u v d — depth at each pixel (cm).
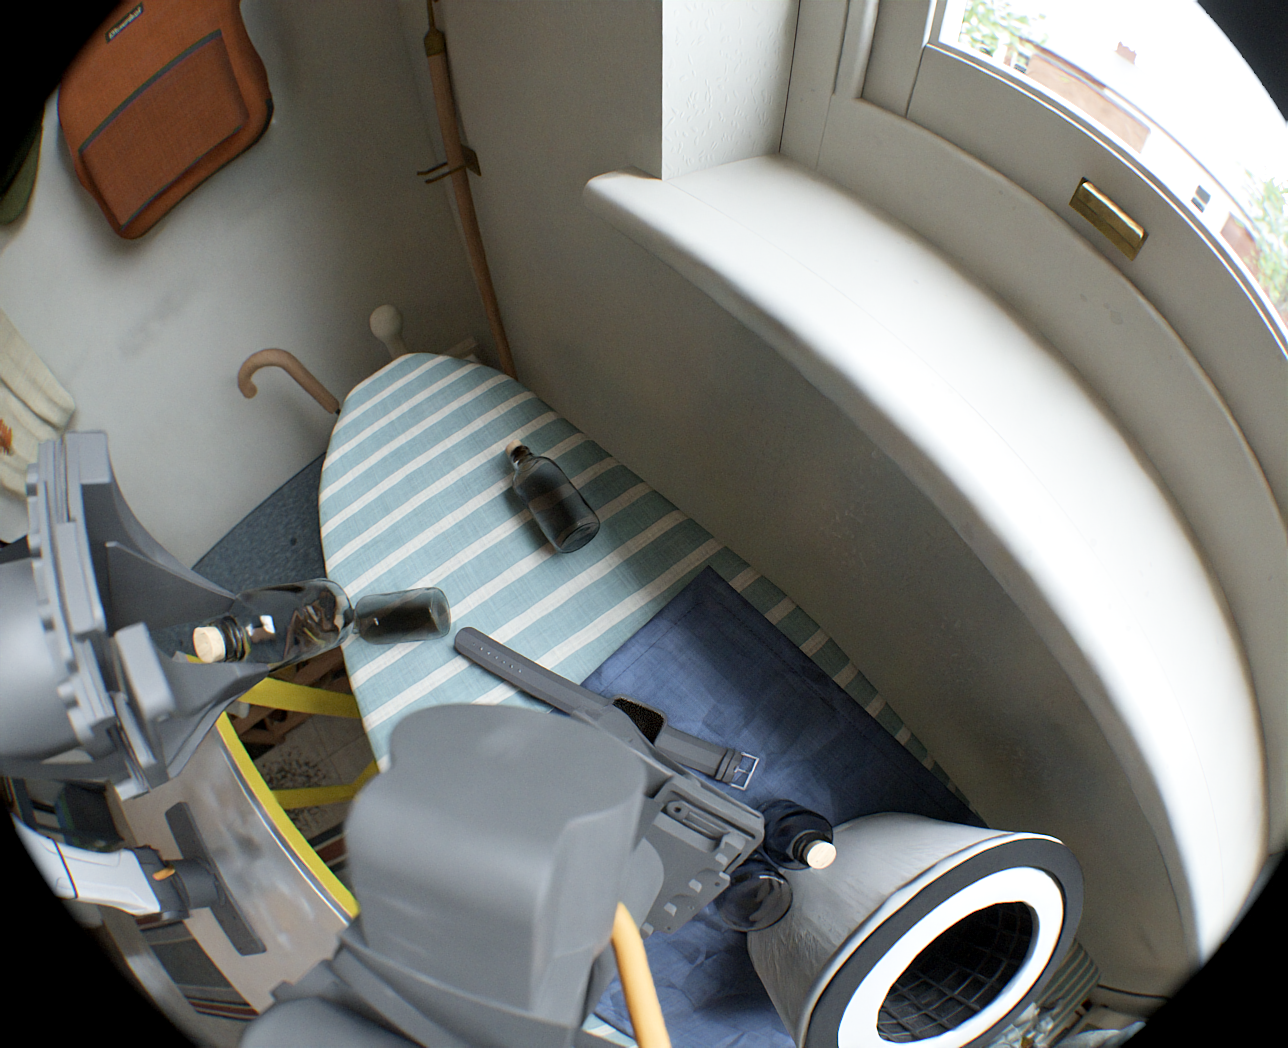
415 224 71.5
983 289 21.9
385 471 39.8
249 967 13.6
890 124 20.2
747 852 15.8
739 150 26.8
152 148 16.4
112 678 5.2
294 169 46.3
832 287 20.9
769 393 31.1
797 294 20.5
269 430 78.7
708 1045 16.4
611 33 18.7
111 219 18.5
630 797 7.9
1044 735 21.5
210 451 68.7
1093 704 12.9
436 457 40.4
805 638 33.4
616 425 64.7
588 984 7.5
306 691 56.5
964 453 16.7
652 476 64.3
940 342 19.5
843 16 16.0
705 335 33.4
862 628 37.9
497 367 115.6
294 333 69.2
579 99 25.7
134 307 37.0
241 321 58.2
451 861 5.1
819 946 14.0
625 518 37.8
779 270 21.4
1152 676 11.5
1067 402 18.2
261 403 73.0
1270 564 8.2
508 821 6.2
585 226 37.7
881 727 29.6
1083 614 13.4
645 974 7.5
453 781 7.0
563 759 9.1
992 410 17.7
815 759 28.9
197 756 26.8
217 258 46.3
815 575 40.3
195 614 12.7
